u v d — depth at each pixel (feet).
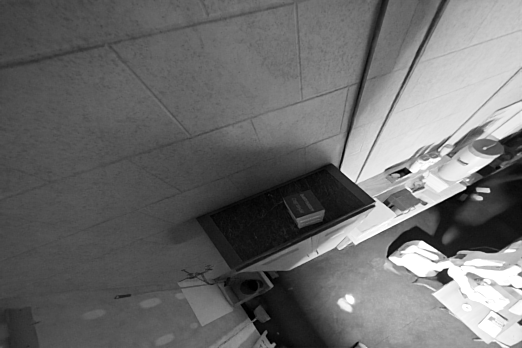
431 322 7.350
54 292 2.776
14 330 2.202
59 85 0.961
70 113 1.077
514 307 5.249
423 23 1.584
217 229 2.614
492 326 5.002
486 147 4.624
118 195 1.740
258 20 1.086
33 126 1.055
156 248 2.992
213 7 0.962
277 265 4.056
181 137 1.512
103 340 2.893
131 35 0.921
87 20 0.827
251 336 6.590
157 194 1.952
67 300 2.877
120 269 3.075
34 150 1.154
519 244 4.352
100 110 1.126
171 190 1.993
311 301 7.679
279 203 2.765
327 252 8.508
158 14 0.901
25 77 0.889
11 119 0.991
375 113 2.421
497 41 2.240
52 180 1.358
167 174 1.780
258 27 1.115
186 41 1.029
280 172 2.649
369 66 1.660
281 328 7.291
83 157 1.315
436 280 7.990
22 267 2.010
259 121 1.716
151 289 4.388
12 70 0.855
